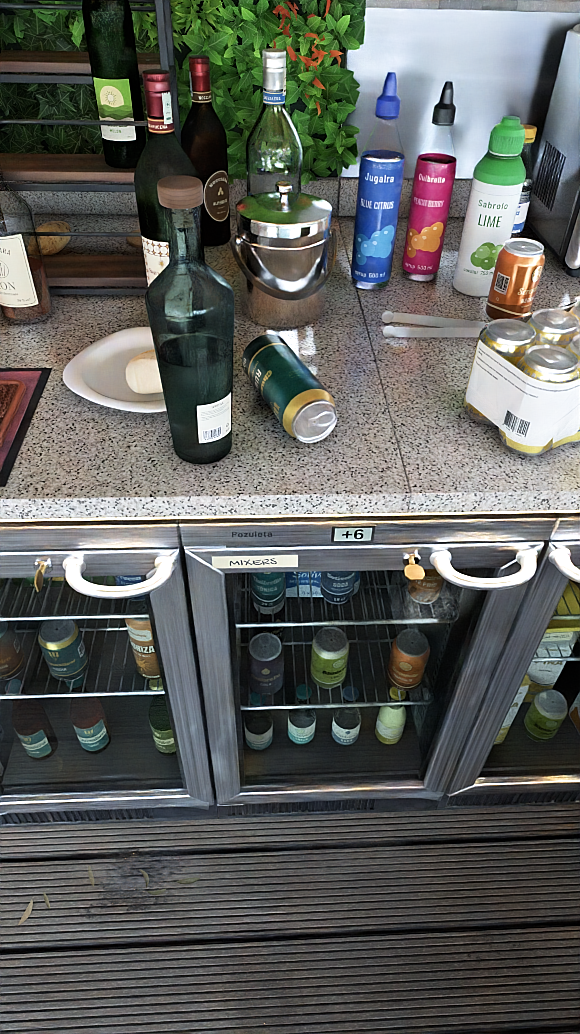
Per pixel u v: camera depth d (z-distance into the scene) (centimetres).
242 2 108.2
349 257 119.3
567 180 112.6
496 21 114.5
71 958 118.9
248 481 73.1
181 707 103.5
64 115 118.1
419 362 92.8
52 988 115.6
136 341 93.1
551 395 70.9
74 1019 112.5
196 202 57.5
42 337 95.4
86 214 131.9
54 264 106.9
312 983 117.0
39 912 124.1
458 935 123.1
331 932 123.1
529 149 128.6
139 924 123.1
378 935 122.8
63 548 78.3
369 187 98.5
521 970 119.2
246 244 92.8
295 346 95.3
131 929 122.5
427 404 85.1
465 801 137.7
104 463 74.8
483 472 75.3
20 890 126.8
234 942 121.4
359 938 122.3
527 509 74.8
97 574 81.8
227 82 116.8
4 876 128.5
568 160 112.1
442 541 80.7
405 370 91.2
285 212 89.8
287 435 79.5
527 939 122.8
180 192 56.3
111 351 91.3
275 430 80.2
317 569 83.2
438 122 97.3
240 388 86.8
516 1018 114.1
